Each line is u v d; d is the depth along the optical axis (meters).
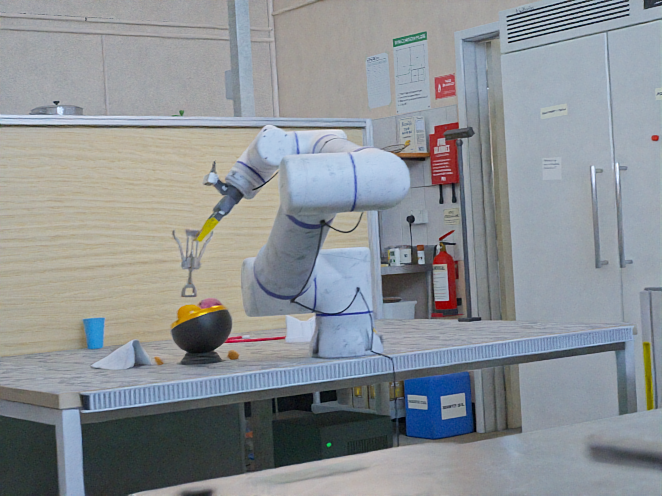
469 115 6.862
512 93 5.501
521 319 5.524
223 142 4.686
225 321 3.477
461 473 0.618
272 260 3.211
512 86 5.498
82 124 4.340
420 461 0.658
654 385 3.555
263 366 3.286
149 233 4.502
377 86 7.459
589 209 5.180
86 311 4.357
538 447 0.802
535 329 4.003
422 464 0.649
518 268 5.524
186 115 7.918
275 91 8.278
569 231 5.274
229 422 4.783
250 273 3.384
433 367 3.549
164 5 7.854
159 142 4.536
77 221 4.348
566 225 5.286
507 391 6.937
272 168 3.429
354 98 7.643
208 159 4.648
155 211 4.519
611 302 5.111
